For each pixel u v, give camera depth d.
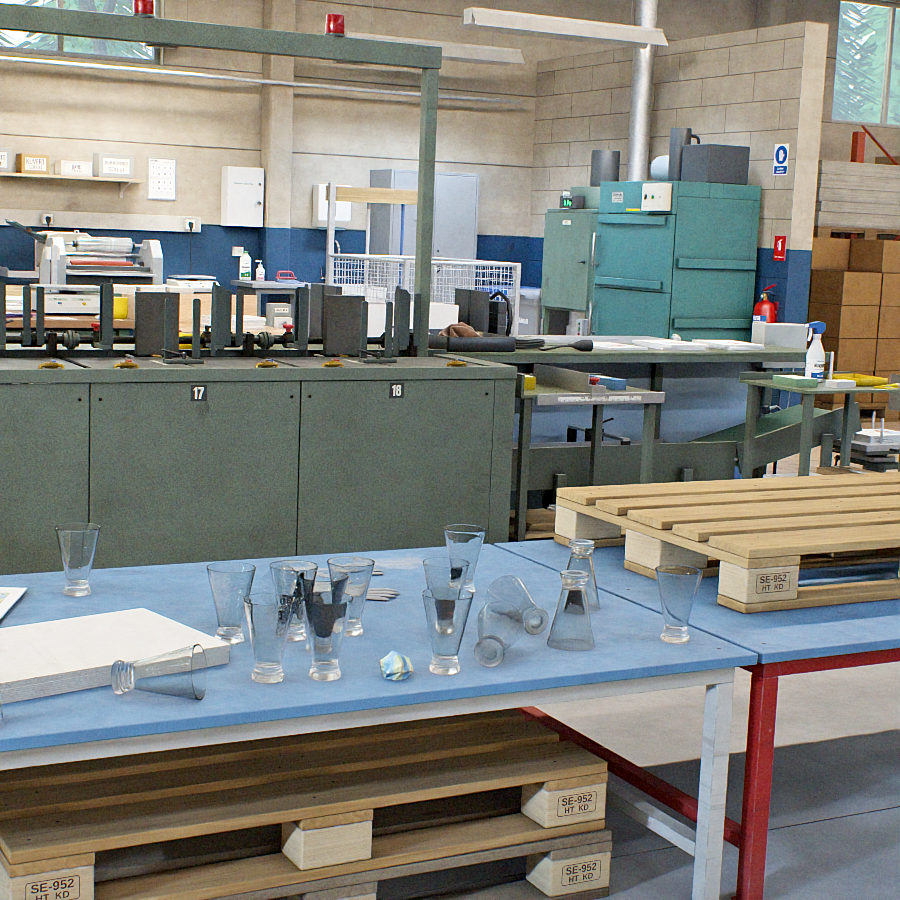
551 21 10.327
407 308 5.340
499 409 5.158
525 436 5.268
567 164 12.940
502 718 3.403
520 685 2.793
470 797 3.313
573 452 5.851
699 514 3.729
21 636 2.820
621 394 5.396
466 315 7.745
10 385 4.414
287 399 4.807
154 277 9.479
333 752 3.134
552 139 13.141
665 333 10.408
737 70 10.902
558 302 11.887
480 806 3.264
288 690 2.677
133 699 2.592
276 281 12.044
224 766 3.028
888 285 11.858
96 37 4.865
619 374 6.481
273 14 12.002
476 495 5.165
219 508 4.756
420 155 5.450
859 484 4.320
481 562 3.771
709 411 6.729
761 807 3.137
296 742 3.185
